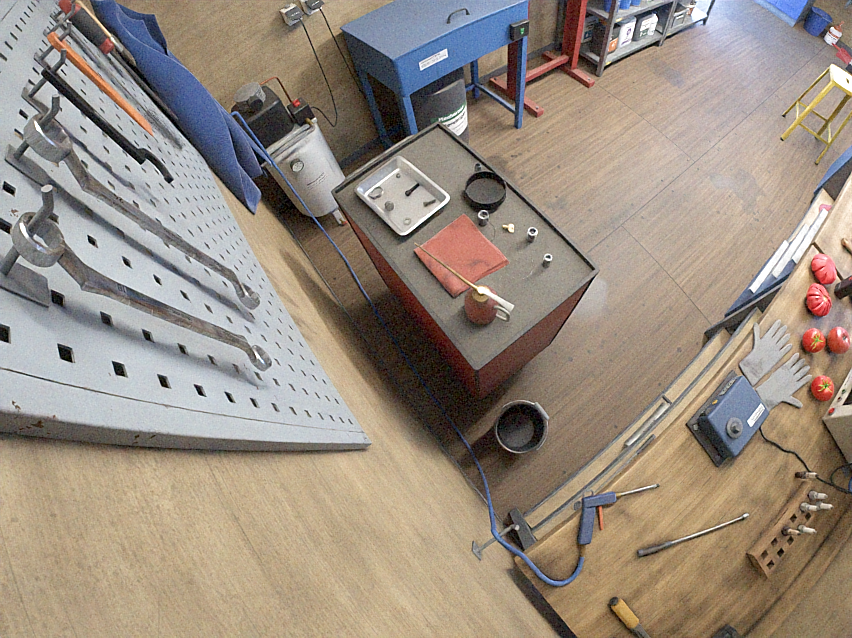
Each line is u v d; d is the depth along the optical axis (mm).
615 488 843
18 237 110
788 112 2005
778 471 757
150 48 615
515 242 1002
